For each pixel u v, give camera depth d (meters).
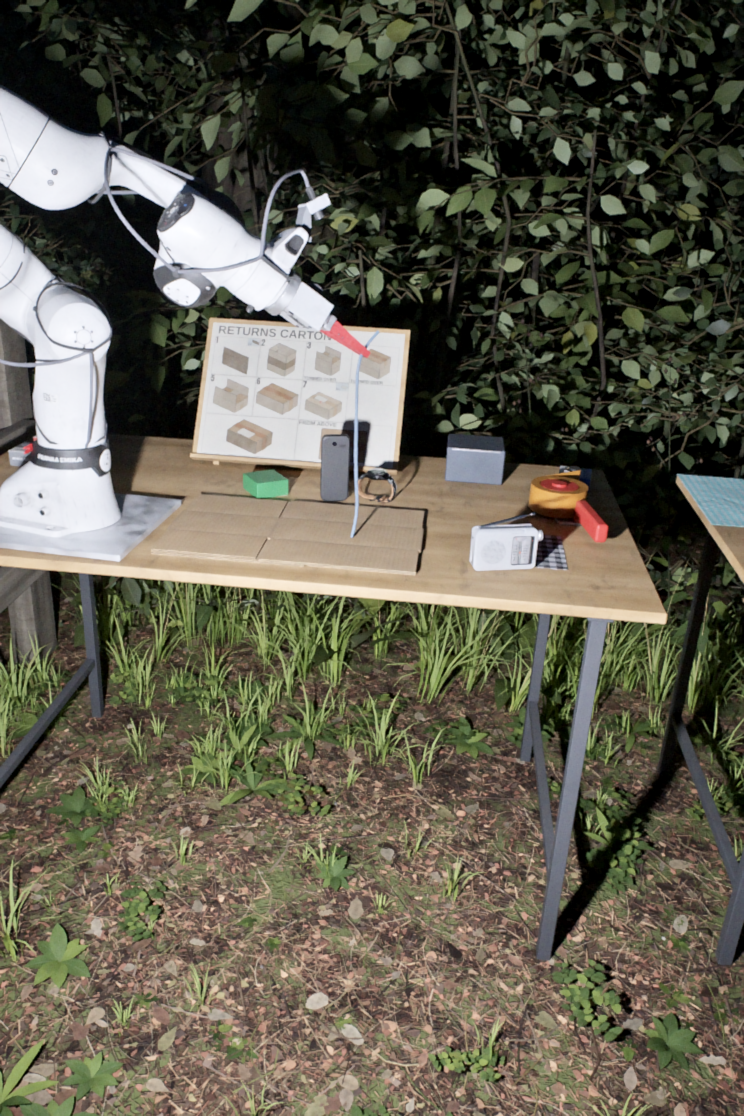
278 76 2.913
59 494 1.454
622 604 1.346
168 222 1.206
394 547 1.496
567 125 2.501
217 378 1.908
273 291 1.269
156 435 3.223
